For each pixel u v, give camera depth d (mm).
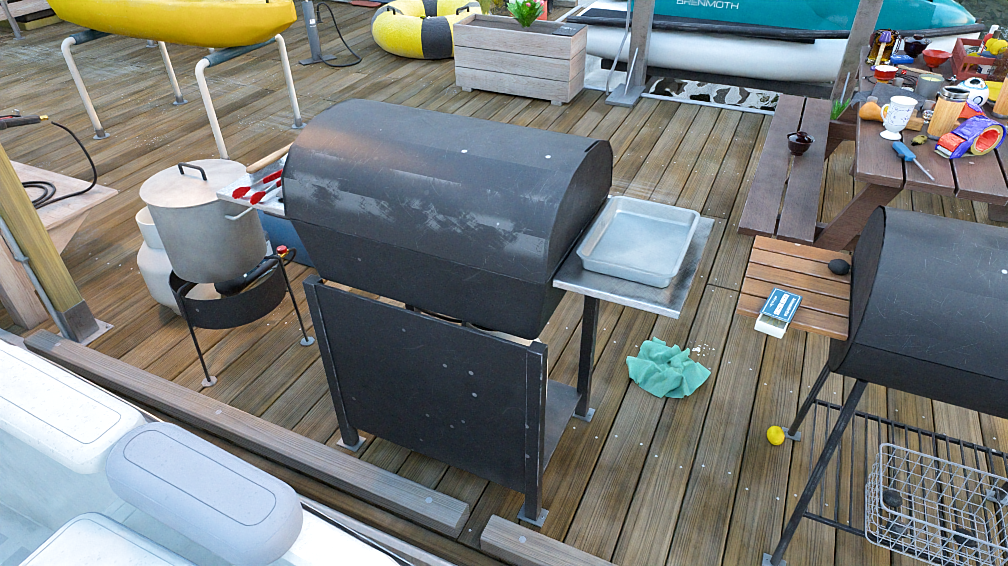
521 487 1805
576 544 1810
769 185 2610
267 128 4243
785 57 4416
